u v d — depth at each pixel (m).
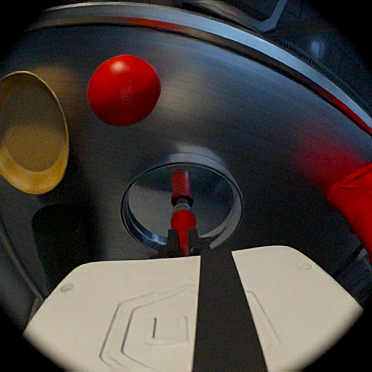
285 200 0.238
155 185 0.215
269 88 0.165
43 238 0.170
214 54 0.149
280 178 0.220
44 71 0.142
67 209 0.230
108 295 0.050
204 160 0.193
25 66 0.134
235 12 0.599
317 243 0.298
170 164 0.186
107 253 0.284
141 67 0.120
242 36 0.125
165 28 0.126
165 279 0.059
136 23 0.120
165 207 0.230
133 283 0.057
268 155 0.204
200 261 0.067
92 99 0.125
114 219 0.245
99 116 0.135
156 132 0.188
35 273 0.346
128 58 0.118
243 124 0.185
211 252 0.075
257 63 0.152
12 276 0.316
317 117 0.178
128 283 0.057
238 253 0.073
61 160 0.188
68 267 0.194
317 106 0.171
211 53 0.149
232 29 0.122
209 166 0.187
